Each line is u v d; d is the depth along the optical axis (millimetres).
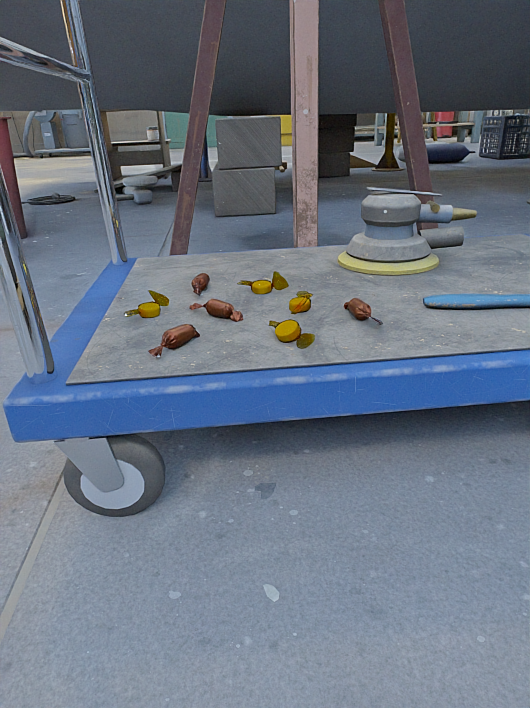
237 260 789
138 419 435
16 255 398
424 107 2567
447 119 7107
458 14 1790
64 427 432
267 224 1921
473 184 2699
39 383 442
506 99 2530
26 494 559
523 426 639
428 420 660
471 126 5966
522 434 623
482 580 433
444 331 503
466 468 569
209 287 667
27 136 6483
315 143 1082
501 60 2139
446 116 7089
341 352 468
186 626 405
